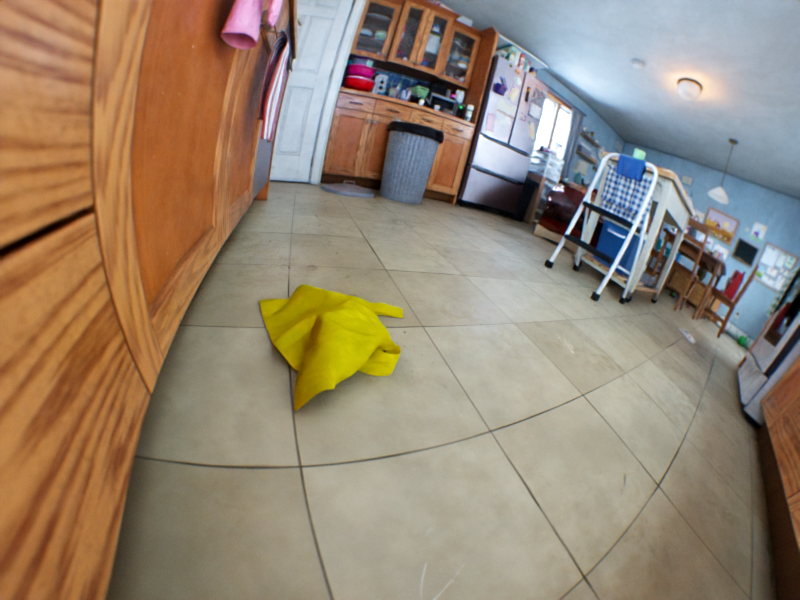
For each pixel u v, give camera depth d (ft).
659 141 9.123
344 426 1.236
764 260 5.197
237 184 2.135
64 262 0.263
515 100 7.485
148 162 0.583
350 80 6.090
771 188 4.346
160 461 0.716
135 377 0.564
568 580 0.587
